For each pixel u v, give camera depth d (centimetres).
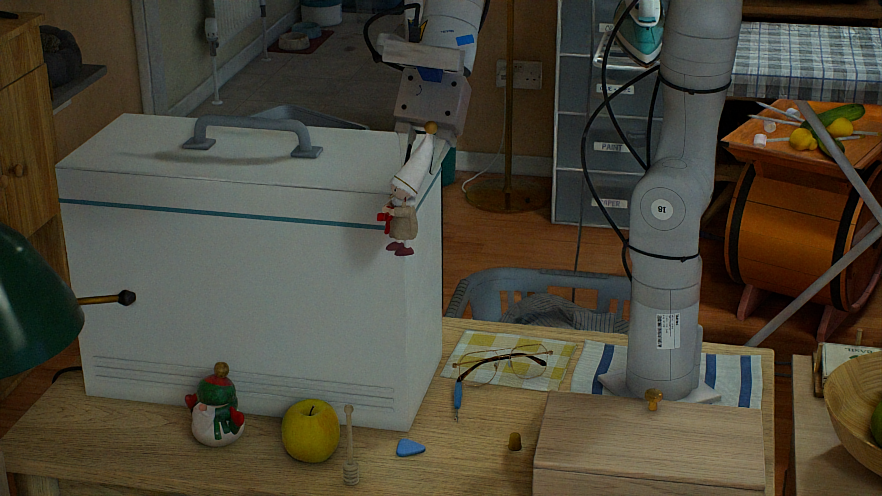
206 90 536.9
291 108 369.4
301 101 534.9
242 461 173.9
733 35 164.4
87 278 180.7
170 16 500.6
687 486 158.0
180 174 171.2
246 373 181.2
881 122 362.0
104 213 175.8
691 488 158.0
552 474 160.8
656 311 178.9
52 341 100.5
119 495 178.7
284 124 175.7
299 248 171.6
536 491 162.2
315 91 546.2
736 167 407.7
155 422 182.6
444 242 412.4
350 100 535.6
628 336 185.5
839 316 360.5
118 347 184.3
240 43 573.6
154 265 177.5
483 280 334.1
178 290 178.3
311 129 186.1
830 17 376.1
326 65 578.1
